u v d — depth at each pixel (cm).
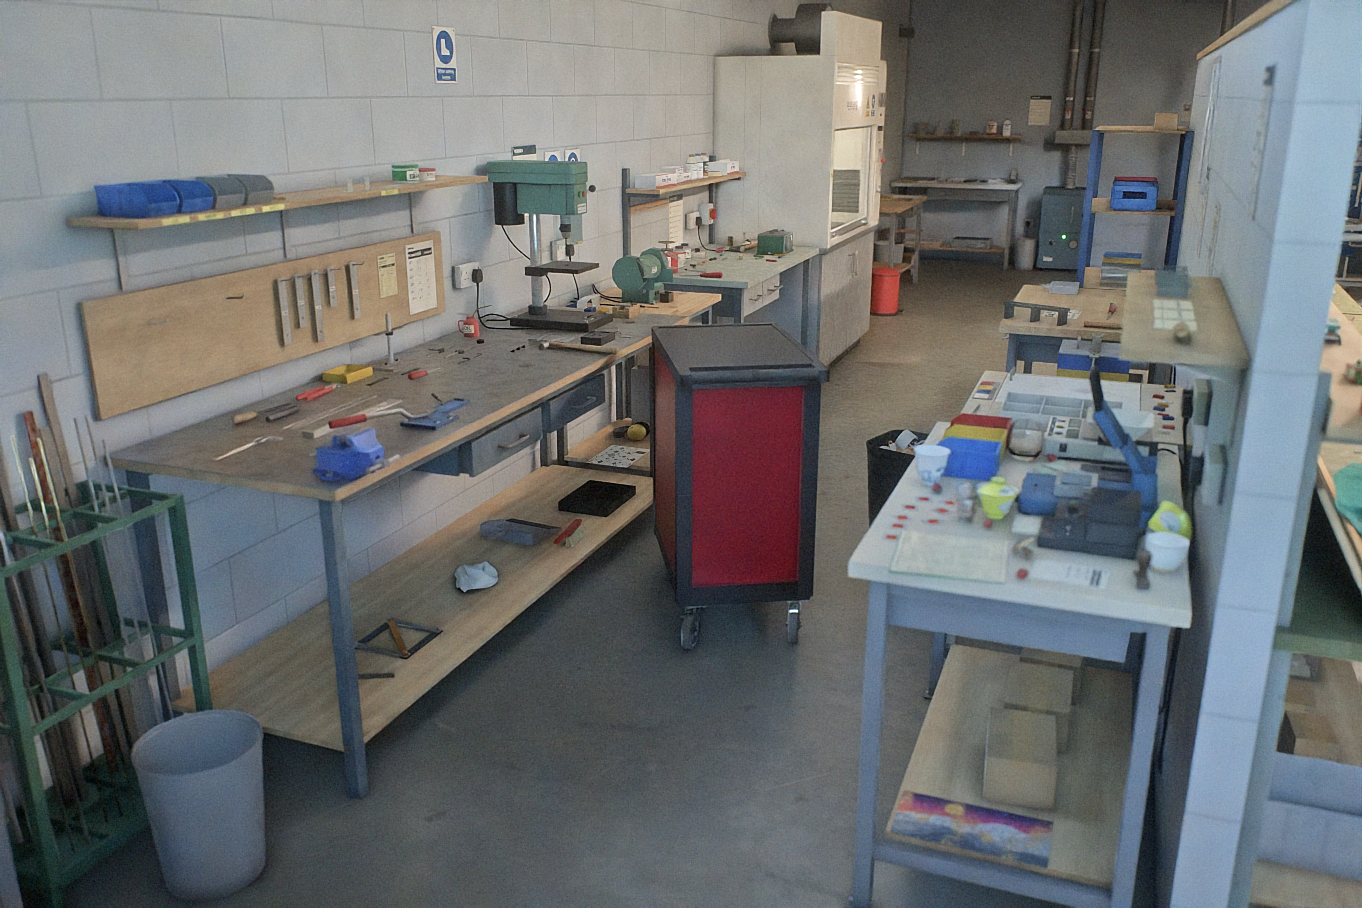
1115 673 332.7
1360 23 180.5
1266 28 249.7
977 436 308.0
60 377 287.9
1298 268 193.2
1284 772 258.8
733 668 376.8
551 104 510.2
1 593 240.6
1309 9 182.9
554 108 513.2
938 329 911.5
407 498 438.2
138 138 302.2
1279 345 197.6
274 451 305.7
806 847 287.6
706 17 674.4
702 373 351.5
